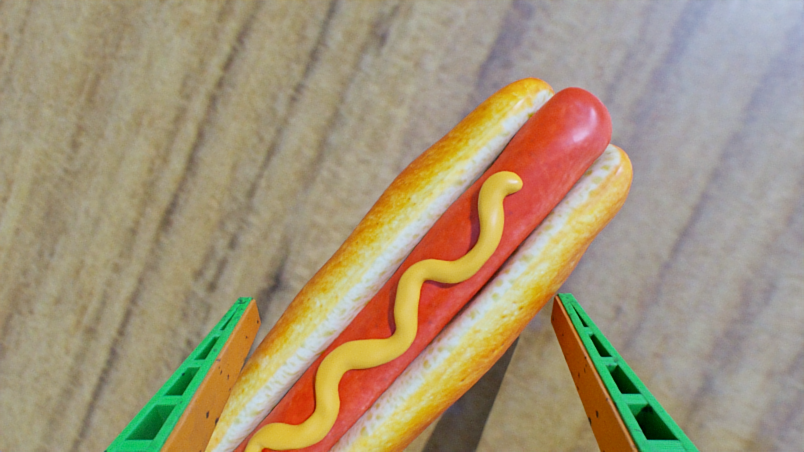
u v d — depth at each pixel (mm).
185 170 171
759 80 134
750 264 136
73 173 180
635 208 141
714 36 136
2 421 188
